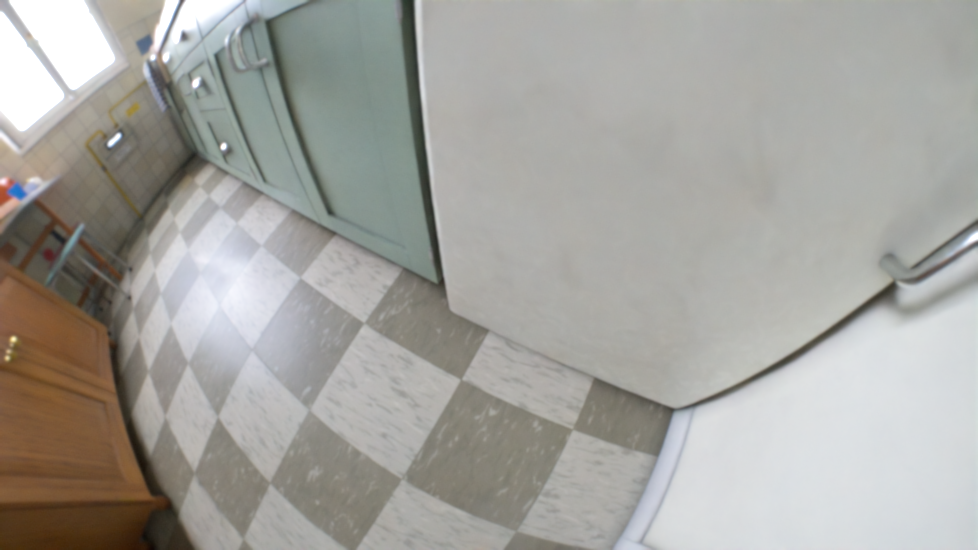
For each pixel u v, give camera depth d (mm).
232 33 209
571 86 178
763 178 132
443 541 394
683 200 197
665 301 293
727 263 208
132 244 789
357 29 219
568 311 405
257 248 758
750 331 239
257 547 283
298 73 301
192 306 627
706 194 179
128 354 456
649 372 425
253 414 493
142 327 538
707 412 412
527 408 560
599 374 516
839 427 88
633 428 524
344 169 449
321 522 379
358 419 531
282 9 192
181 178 1095
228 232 799
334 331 633
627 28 119
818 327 157
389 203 465
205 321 606
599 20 124
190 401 458
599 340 424
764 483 159
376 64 247
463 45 183
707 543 176
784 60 62
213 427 441
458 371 600
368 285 701
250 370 554
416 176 371
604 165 217
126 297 593
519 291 426
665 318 313
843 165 67
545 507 441
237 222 825
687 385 397
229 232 799
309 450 475
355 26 215
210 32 248
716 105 123
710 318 268
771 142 109
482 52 183
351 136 374
